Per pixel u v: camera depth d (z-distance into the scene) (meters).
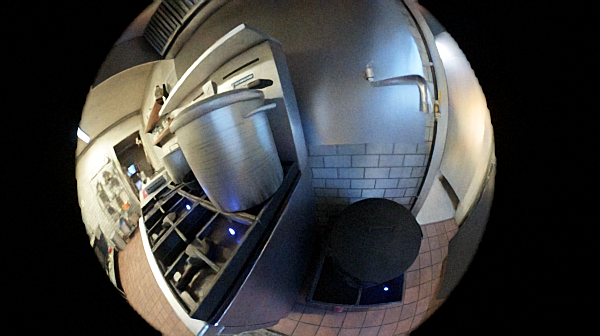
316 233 0.879
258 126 0.293
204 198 0.428
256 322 0.191
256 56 0.350
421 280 0.273
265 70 0.373
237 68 0.396
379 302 0.249
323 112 0.551
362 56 0.345
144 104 1.400
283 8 0.298
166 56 0.515
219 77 0.441
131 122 1.437
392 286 0.286
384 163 0.548
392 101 0.390
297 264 0.516
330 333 0.261
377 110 0.443
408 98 0.342
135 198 1.581
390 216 0.356
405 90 0.332
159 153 2.015
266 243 0.302
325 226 0.922
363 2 0.147
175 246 0.277
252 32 0.235
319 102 0.533
